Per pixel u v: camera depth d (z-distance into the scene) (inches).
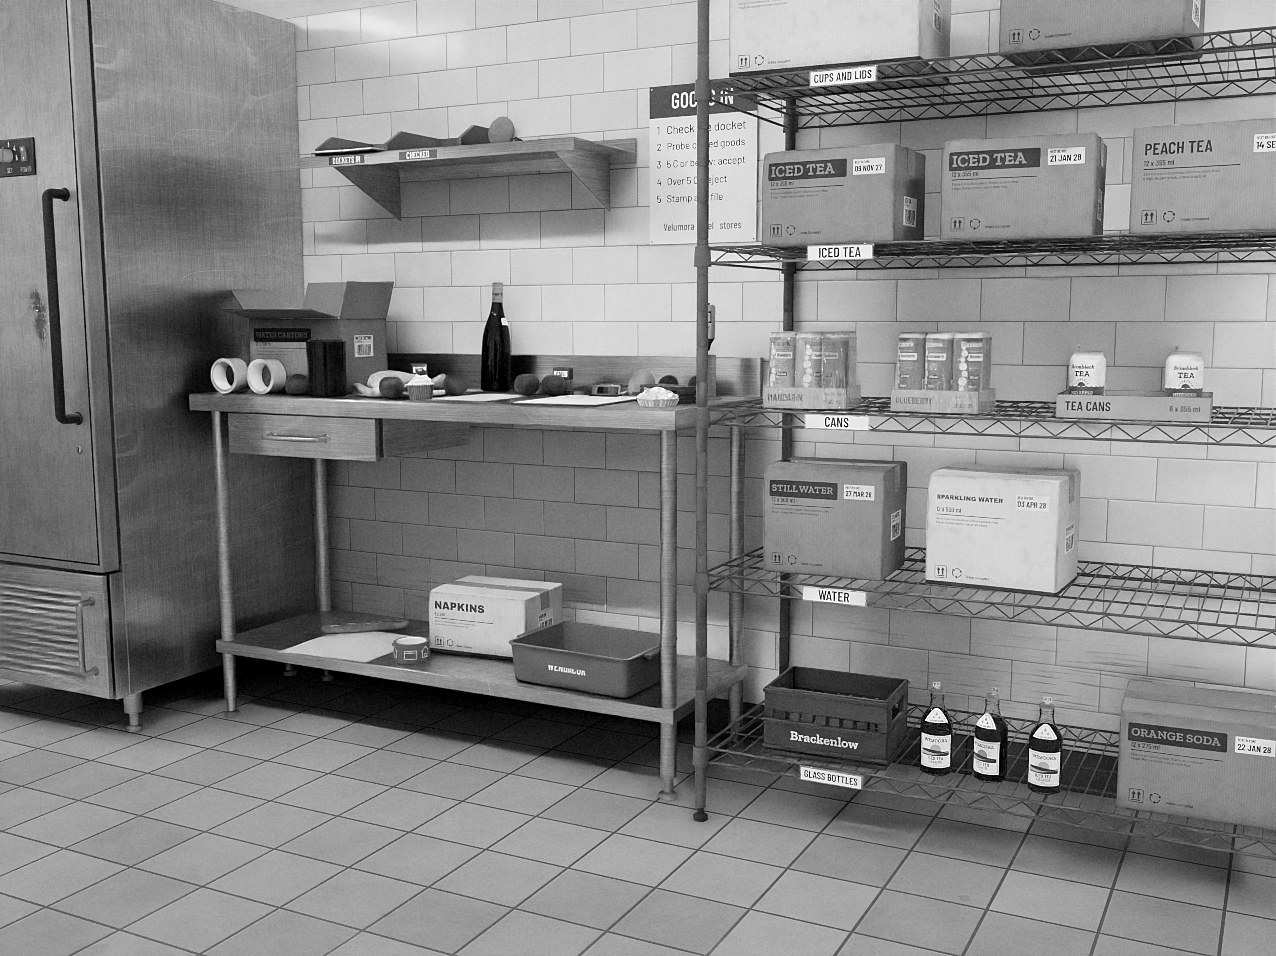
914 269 119.27
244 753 129.08
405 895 97.33
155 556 134.91
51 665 134.59
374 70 144.82
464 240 141.89
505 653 131.13
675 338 131.39
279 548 151.48
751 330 127.45
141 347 131.74
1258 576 107.56
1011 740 120.18
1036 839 107.37
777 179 104.50
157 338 133.53
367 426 125.93
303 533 155.03
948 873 100.89
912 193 103.86
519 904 95.78
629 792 118.22
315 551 157.17
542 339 138.73
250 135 143.62
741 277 127.29
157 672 136.04
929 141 117.28
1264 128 87.46
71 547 130.61
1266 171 87.69
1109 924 92.38
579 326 136.43
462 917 93.74
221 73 139.30
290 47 148.44
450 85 140.39
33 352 129.85
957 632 121.37
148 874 101.12
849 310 122.59
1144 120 108.79
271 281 147.83
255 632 143.33
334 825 110.75
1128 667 114.56
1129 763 95.88
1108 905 95.35
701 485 107.69
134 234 130.15
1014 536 99.81
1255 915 93.70
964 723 120.77
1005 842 106.78
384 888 98.53
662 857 104.02
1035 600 117.66
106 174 126.71
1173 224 90.86
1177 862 102.79
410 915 94.08
